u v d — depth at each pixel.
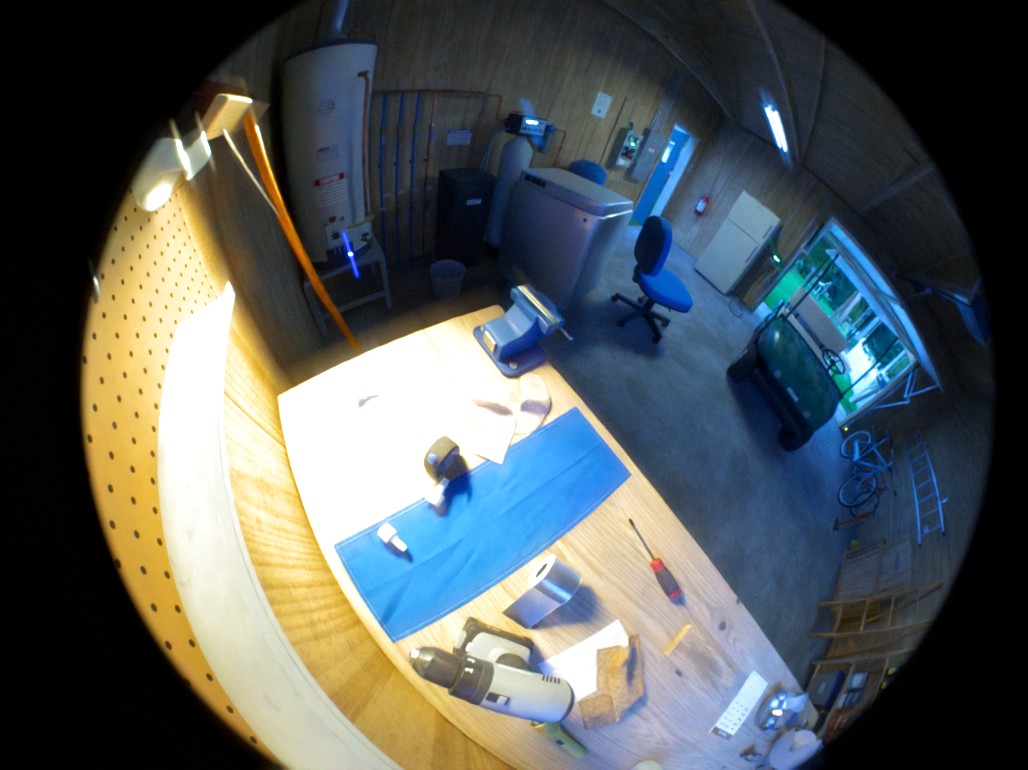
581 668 0.332
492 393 0.610
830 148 1.093
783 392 1.863
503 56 0.969
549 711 0.154
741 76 1.190
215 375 0.116
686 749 0.178
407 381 0.574
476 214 1.846
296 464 0.402
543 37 0.881
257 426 0.326
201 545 0.061
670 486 1.607
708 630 0.398
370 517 0.406
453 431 0.543
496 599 0.388
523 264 2.040
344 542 0.364
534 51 0.996
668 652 0.354
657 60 1.263
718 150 2.773
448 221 1.802
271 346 0.520
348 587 0.322
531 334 0.642
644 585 0.451
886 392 1.984
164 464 0.065
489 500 0.486
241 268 0.358
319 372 1.126
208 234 0.187
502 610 0.379
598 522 0.511
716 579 0.476
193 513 0.068
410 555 0.392
